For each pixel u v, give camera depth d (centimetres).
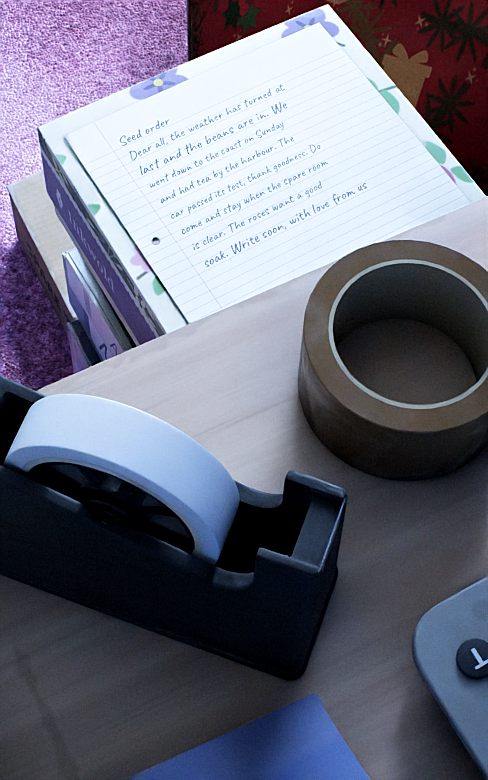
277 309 71.1
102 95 177.7
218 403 68.3
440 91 139.6
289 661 60.0
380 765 59.6
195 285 88.1
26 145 173.6
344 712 60.8
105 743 59.8
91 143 93.6
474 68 137.2
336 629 62.7
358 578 63.9
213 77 96.8
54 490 56.7
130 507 56.7
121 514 57.2
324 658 62.0
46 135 94.1
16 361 157.8
